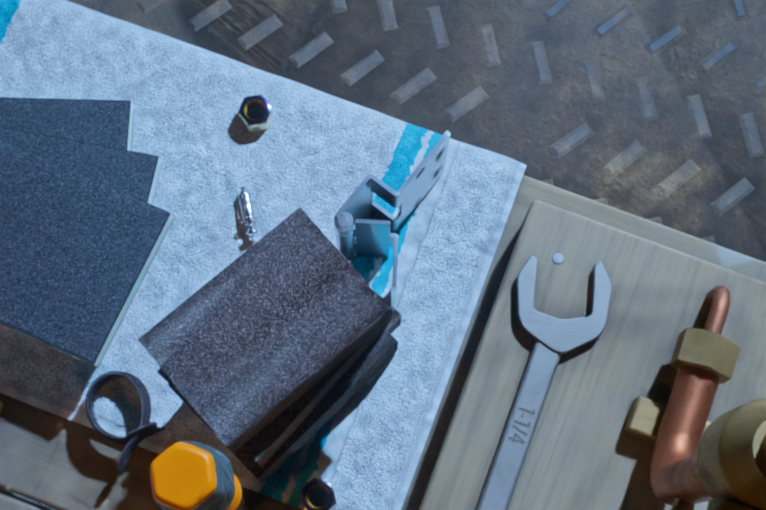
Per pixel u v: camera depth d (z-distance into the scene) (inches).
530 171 64.56
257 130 28.86
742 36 66.65
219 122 28.96
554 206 27.24
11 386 27.36
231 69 29.35
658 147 64.99
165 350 22.20
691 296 26.72
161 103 29.06
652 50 66.22
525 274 26.52
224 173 28.64
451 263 28.22
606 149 64.92
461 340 27.77
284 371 22.13
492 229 28.44
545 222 27.10
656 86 65.85
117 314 26.38
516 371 26.26
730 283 26.81
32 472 27.08
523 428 25.74
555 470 25.75
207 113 29.01
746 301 26.71
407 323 27.83
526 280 26.48
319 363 22.18
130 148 28.61
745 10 66.91
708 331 25.00
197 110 29.02
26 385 27.37
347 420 27.25
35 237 26.79
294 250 22.70
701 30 66.71
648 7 67.01
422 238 28.34
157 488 18.50
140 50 29.37
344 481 26.92
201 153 28.76
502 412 26.04
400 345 27.70
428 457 27.27
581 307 26.63
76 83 29.17
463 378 27.72
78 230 26.84
